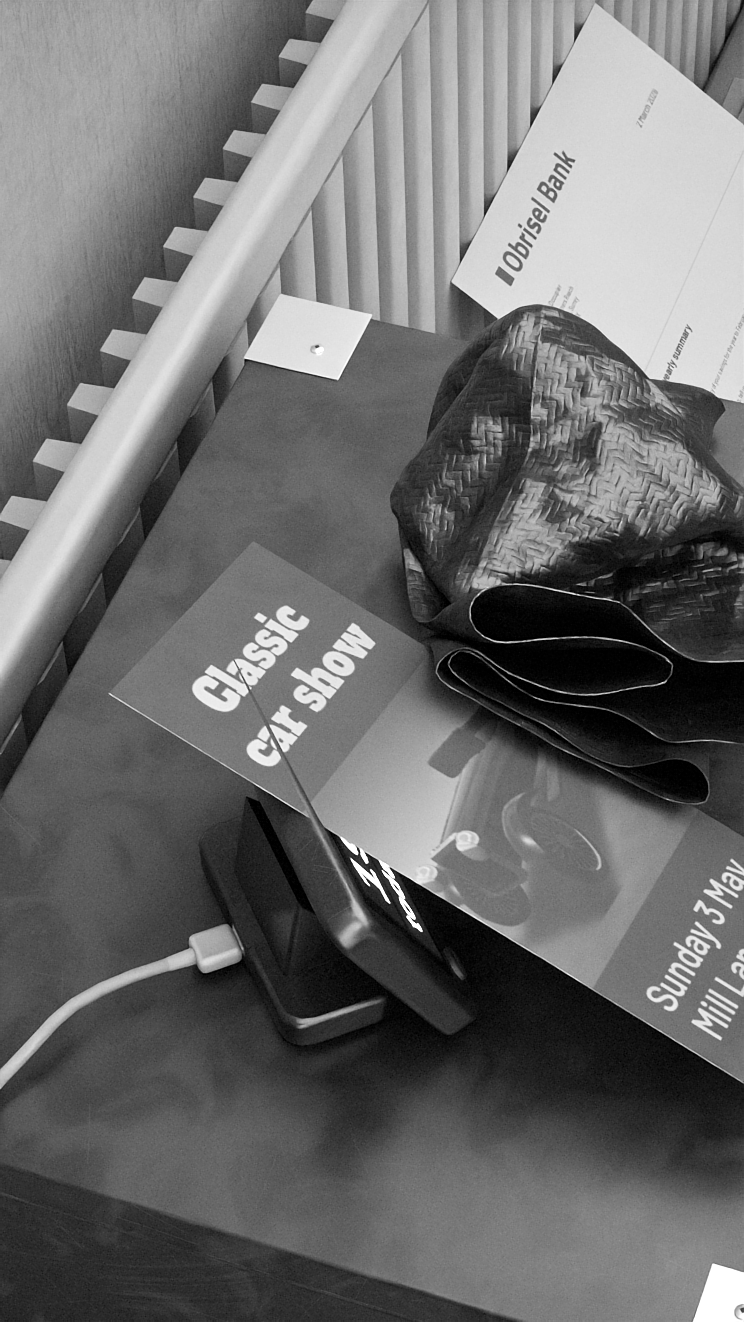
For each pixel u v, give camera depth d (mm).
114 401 1117
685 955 915
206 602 953
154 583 1059
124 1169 911
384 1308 896
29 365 1239
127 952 961
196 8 1318
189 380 1138
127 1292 942
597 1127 916
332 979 936
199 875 979
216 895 967
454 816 923
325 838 894
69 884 978
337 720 936
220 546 1070
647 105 1562
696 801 959
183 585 1058
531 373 1018
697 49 1844
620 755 963
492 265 1461
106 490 1091
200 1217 900
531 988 948
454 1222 897
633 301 1500
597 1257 888
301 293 1239
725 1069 885
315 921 923
